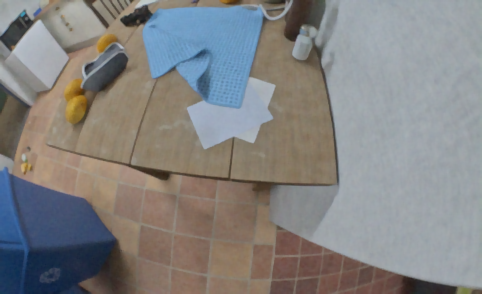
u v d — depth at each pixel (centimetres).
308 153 27.2
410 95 12.0
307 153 27.2
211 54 34.5
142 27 42.2
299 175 25.9
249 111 29.9
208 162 26.7
